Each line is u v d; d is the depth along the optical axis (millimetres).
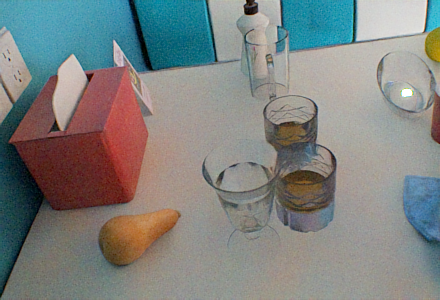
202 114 830
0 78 625
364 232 552
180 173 699
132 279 550
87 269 574
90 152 591
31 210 686
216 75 946
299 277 514
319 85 846
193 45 1477
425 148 657
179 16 1420
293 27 1438
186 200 647
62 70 637
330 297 488
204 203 636
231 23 1432
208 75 952
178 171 704
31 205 687
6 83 634
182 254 568
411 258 511
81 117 601
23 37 722
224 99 861
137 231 542
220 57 1502
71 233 631
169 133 796
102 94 645
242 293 509
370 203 588
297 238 560
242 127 775
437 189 539
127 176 642
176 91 917
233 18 1422
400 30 1441
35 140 576
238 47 1480
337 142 700
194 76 958
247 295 506
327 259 528
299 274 518
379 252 525
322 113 771
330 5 1395
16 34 700
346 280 502
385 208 577
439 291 472
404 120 719
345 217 575
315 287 501
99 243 551
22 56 712
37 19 779
